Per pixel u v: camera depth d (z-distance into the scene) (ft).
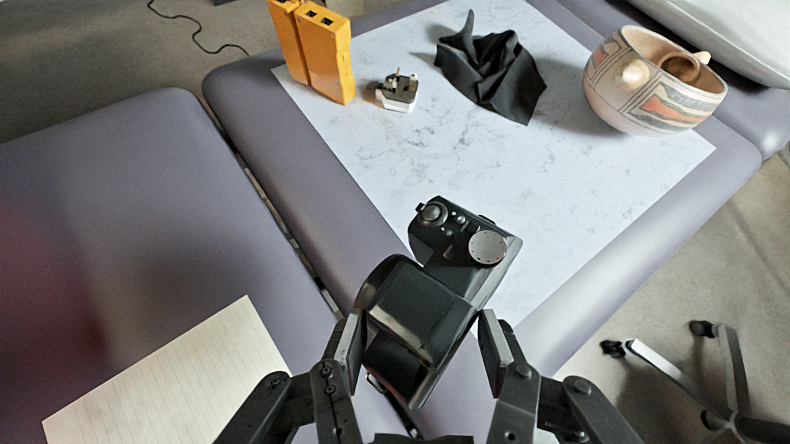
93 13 4.177
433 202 0.538
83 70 3.765
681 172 1.333
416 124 1.319
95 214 1.037
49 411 0.811
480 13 1.681
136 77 3.793
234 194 1.144
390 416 0.926
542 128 1.372
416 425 0.941
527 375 0.345
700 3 1.550
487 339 0.434
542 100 1.445
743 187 3.899
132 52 3.954
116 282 0.954
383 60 1.465
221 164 1.197
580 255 1.128
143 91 3.715
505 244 0.461
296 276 1.061
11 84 3.588
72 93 3.612
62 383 0.838
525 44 1.605
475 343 0.973
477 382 0.927
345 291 1.043
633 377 2.844
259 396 0.337
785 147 3.610
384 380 0.449
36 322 0.892
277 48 1.469
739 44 1.509
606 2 1.846
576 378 0.345
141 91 3.712
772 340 3.106
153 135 1.187
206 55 4.047
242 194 1.162
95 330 0.896
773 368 2.992
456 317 0.434
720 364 2.963
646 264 1.173
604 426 0.291
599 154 1.337
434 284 0.465
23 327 0.884
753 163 1.427
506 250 0.458
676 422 2.721
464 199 1.184
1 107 3.451
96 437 0.796
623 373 2.851
